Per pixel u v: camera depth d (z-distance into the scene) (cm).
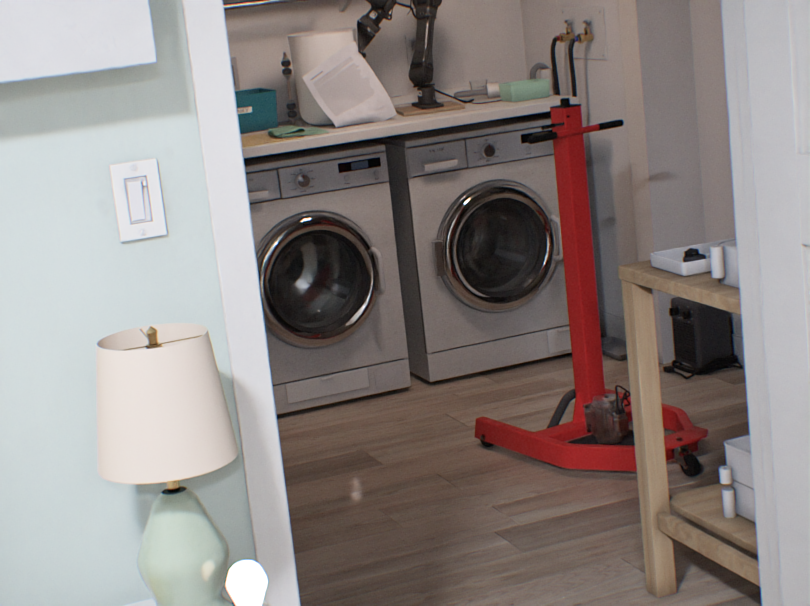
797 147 275.7
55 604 254.1
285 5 606.0
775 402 294.1
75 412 250.6
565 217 478.8
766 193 285.2
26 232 243.8
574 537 424.1
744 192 298.8
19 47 226.8
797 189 277.1
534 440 481.2
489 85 597.3
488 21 636.6
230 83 250.5
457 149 568.3
